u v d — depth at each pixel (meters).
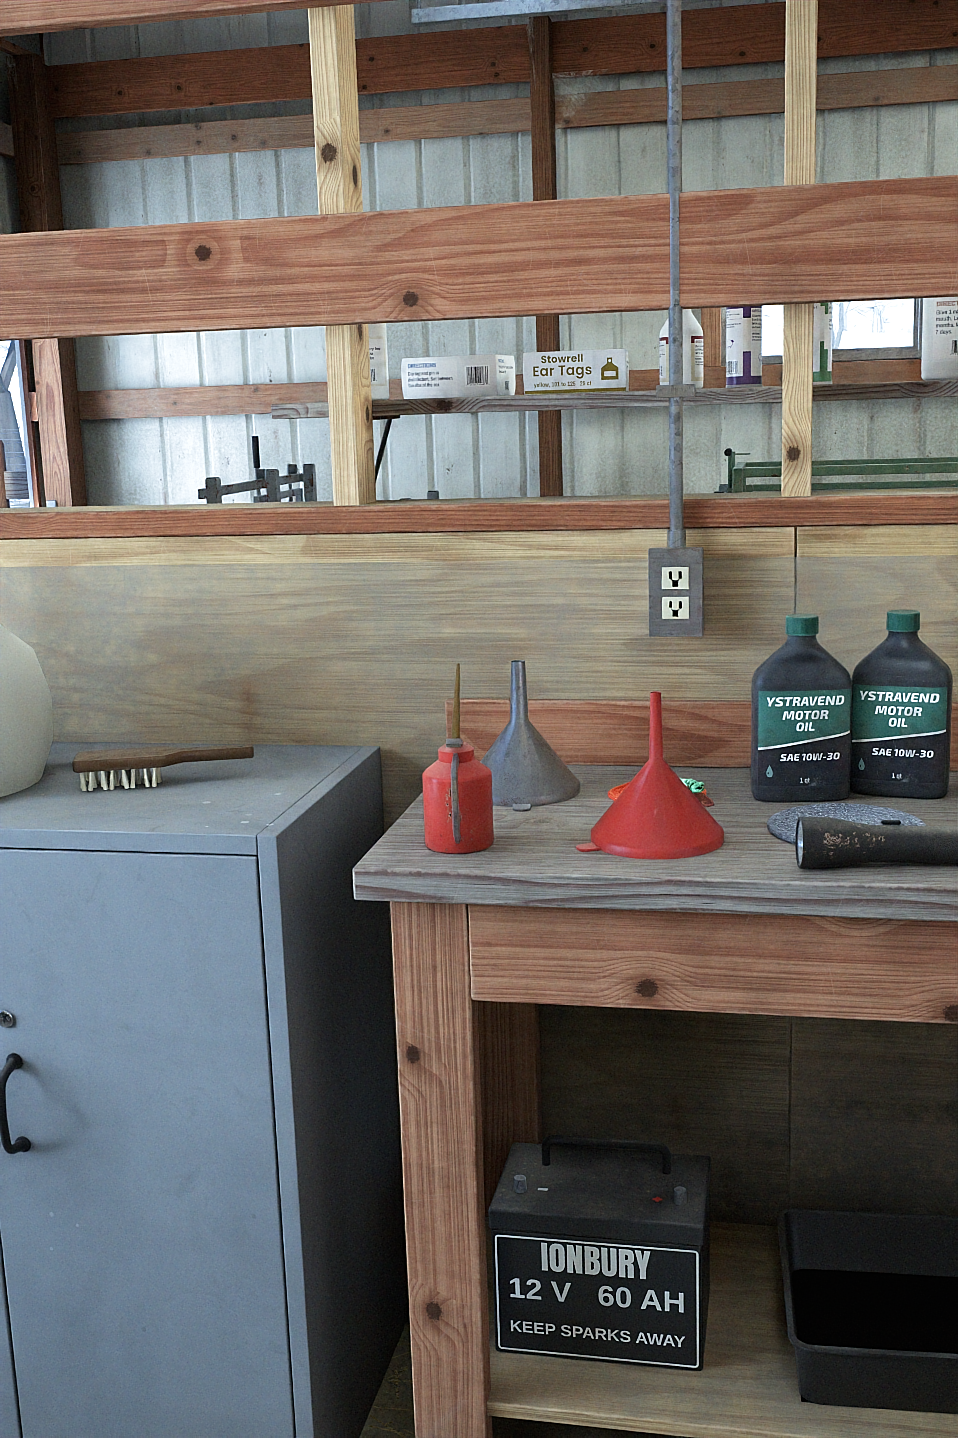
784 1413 1.742
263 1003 1.724
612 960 1.620
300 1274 1.789
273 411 2.145
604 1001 1.631
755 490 6.661
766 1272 2.023
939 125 6.458
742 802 1.823
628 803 1.646
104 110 7.078
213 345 7.315
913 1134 2.071
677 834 1.616
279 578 2.090
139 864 1.719
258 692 2.132
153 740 2.181
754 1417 1.736
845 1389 1.739
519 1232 1.830
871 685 1.801
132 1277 1.839
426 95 6.866
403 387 2.200
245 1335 1.823
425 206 6.977
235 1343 1.829
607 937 1.615
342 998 1.935
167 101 7.008
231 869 1.696
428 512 2.020
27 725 1.899
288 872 1.718
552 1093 2.169
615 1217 1.800
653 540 1.974
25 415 7.232
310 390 7.196
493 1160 2.164
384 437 2.263
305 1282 1.794
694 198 1.849
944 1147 2.065
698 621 1.936
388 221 1.931
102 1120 1.801
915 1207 2.092
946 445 6.723
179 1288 1.829
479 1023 2.124
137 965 1.747
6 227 7.043
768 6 6.402
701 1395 1.778
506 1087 2.136
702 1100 2.124
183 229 1.987
